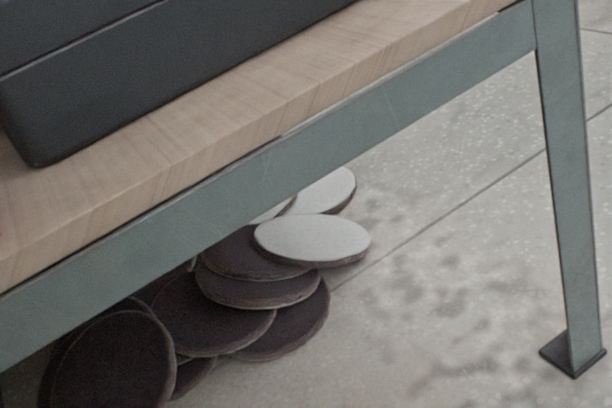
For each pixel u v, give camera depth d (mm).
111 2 278
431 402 492
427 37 292
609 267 545
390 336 561
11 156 322
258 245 640
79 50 278
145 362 533
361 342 566
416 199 715
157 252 260
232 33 312
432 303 577
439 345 535
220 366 597
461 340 532
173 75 304
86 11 274
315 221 701
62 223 241
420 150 797
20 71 269
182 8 295
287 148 272
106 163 275
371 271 639
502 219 640
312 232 671
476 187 697
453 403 485
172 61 301
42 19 266
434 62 295
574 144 368
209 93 305
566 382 469
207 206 264
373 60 282
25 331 244
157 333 545
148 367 531
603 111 739
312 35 326
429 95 300
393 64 288
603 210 605
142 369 531
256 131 266
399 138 838
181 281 643
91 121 291
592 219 405
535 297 544
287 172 277
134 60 292
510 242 609
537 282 557
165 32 295
